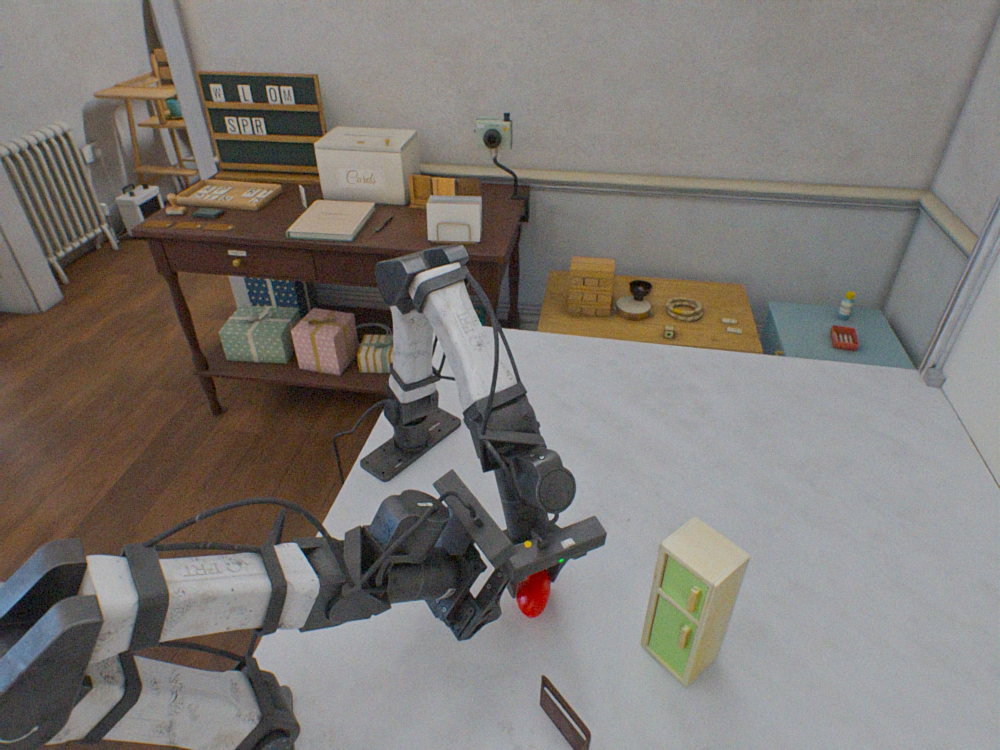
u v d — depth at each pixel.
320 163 2.210
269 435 2.486
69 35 3.531
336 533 1.020
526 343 1.454
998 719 0.789
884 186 2.253
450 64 2.246
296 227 2.042
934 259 2.158
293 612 0.584
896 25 1.977
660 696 0.812
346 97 2.369
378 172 2.195
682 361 1.398
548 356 1.413
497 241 2.014
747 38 2.059
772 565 0.971
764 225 2.399
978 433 1.177
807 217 2.357
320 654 0.857
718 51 2.093
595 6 2.074
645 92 2.199
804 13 1.996
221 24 2.289
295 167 2.426
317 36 2.261
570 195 2.450
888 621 0.896
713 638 0.790
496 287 2.028
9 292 3.148
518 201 2.280
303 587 0.579
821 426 1.226
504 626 0.890
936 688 0.820
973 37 1.963
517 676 0.832
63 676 0.451
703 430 1.217
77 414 2.587
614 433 1.210
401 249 1.975
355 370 2.453
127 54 3.961
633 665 0.844
